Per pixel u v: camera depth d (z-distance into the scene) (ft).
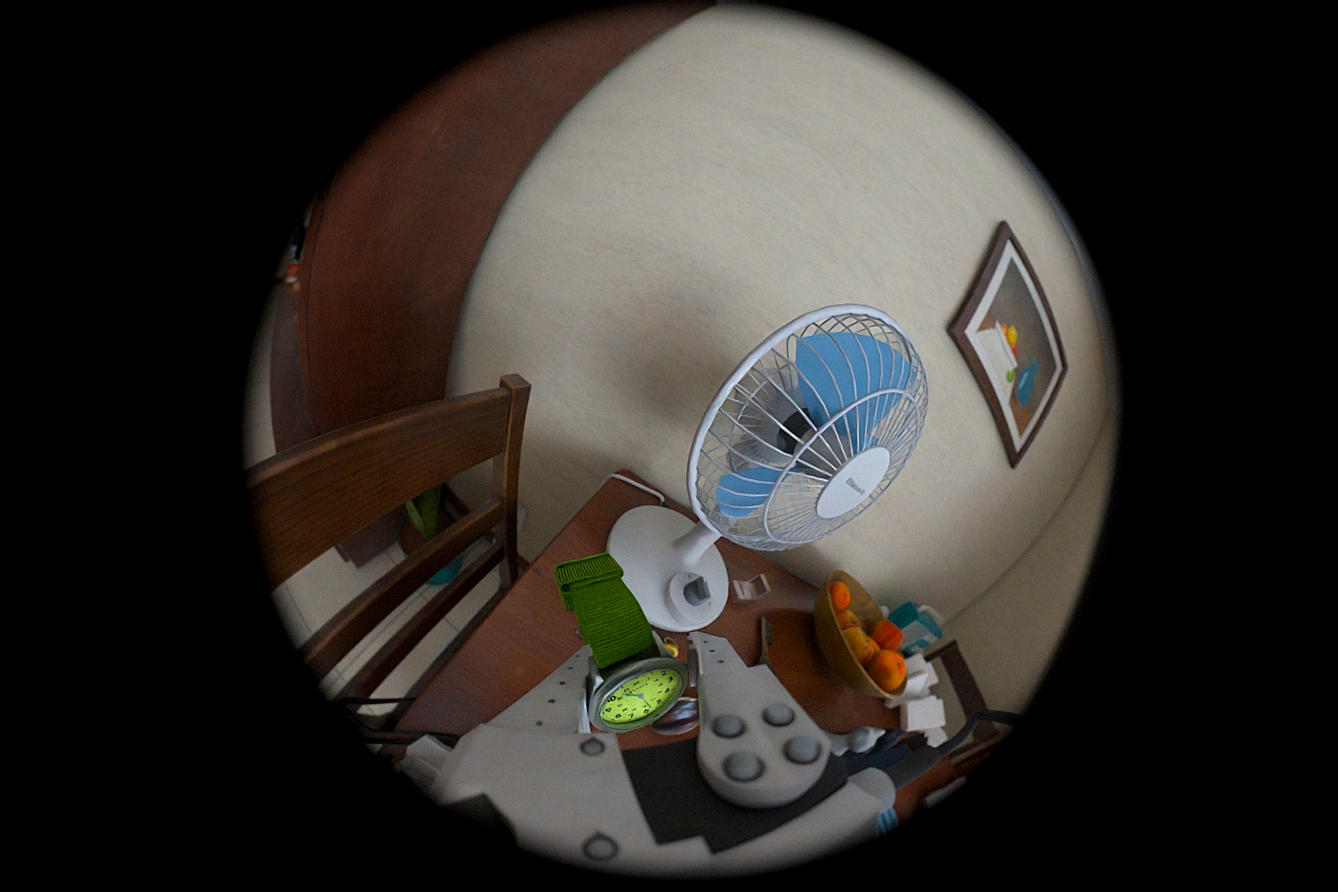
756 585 1.173
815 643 1.051
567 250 1.132
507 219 1.072
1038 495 0.928
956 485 1.172
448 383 1.665
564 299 1.249
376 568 1.086
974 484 1.128
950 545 1.338
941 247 0.707
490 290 1.289
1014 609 0.886
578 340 1.330
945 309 0.845
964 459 1.099
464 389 1.643
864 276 0.924
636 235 1.058
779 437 0.842
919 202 0.634
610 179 0.929
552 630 0.542
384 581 0.313
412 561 0.424
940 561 1.410
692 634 0.281
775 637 0.976
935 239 0.701
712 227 0.988
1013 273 0.518
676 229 1.019
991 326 0.741
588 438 1.554
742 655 0.806
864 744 0.298
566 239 1.106
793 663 0.865
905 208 0.686
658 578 0.860
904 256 0.813
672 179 0.900
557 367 1.415
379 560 1.162
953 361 0.933
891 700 0.705
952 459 1.125
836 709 0.661
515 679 0.361
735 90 0.545
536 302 1.280
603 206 1.005
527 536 2.138
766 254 0.997
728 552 1.385
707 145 0.778
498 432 0.662
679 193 0.932
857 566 1.559
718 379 1.278
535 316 1.315
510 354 1.442
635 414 1.434
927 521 1.314
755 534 1.591
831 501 0.536
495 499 0.823
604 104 0.658
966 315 0.770
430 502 1.103
